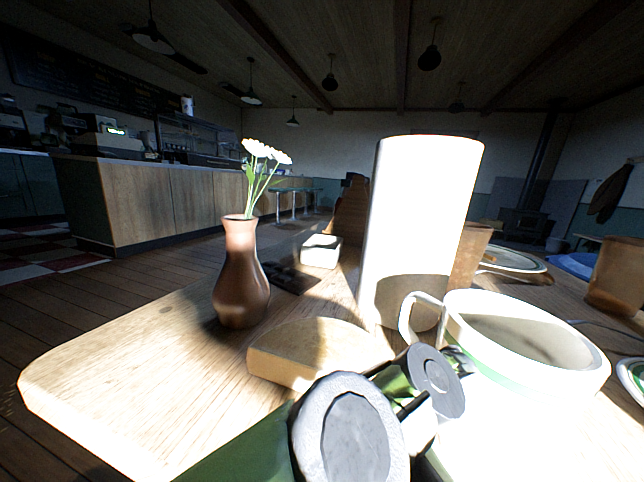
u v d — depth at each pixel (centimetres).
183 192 239.7
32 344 98.6
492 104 387.2
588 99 358.8
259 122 595.1
